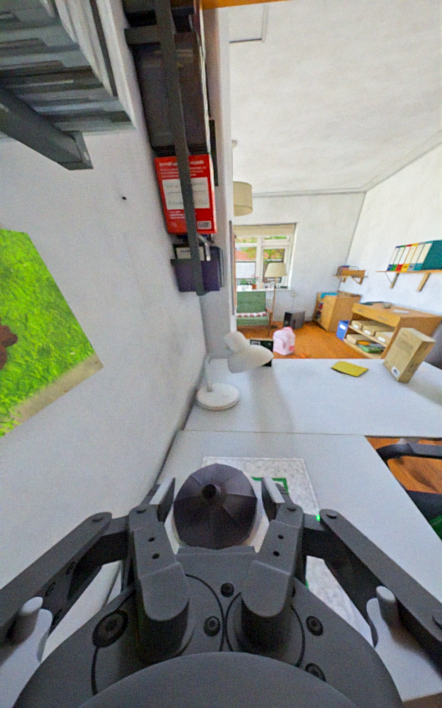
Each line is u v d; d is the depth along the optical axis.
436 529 0.481
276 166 2.245
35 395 0.192
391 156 2.101
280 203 3.182
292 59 1.109
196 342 0.942
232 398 0.770
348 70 1.178
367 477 0.490
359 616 0.295
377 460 0.533
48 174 0.227
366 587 0.069
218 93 0.612
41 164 0.219
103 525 0.089
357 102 1.407
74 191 0.262
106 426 0.323
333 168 2.321
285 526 0.084
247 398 0.806
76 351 0.240
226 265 0.905
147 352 0.461
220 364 1.109
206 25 0.542
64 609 0.069
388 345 2.064
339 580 0.082
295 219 3.296
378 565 0.070
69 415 0.254
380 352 2.471
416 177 2.164
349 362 1.094
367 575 0.069
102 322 0.314
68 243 0.253
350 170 2.379
